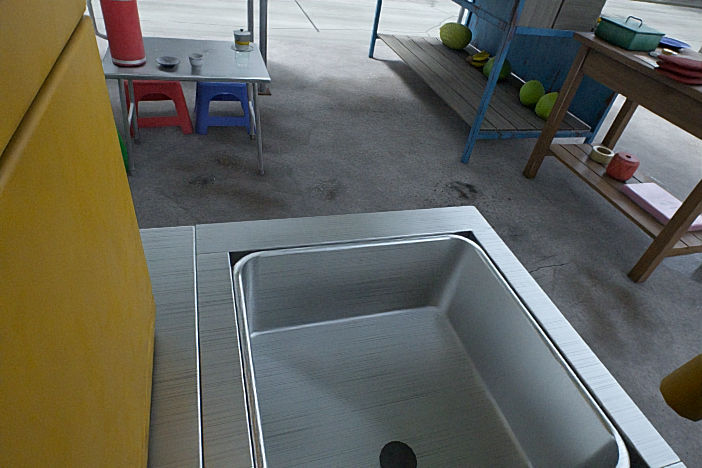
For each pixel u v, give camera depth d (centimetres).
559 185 248.8
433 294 72.7
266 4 254.8
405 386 62.1
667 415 139.8
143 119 220.8
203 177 204.7
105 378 23.9
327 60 357.6
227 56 192.4
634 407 46.0
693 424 138.6
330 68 343.9
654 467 41.2
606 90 258.7
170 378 41.1
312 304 65.3
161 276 50.6
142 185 193.3
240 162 219.3
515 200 229.1
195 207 186.7
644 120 355.4
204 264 53.0
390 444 55.2
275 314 64.3
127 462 27.3
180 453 36.1
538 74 309.7
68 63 22.0
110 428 24.0
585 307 173.4
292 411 56.8
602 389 47.2
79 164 22.3
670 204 199.7
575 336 52.6
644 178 226.4
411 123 285.4
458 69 321.7
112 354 25.8
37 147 17.0
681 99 166.3
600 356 154.8
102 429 22.5
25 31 16.7
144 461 32.6
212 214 184.7
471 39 349.4
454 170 244.7
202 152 221.4
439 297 72.9
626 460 41.5
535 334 52.8
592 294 180.0
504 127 249.7
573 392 47.8
